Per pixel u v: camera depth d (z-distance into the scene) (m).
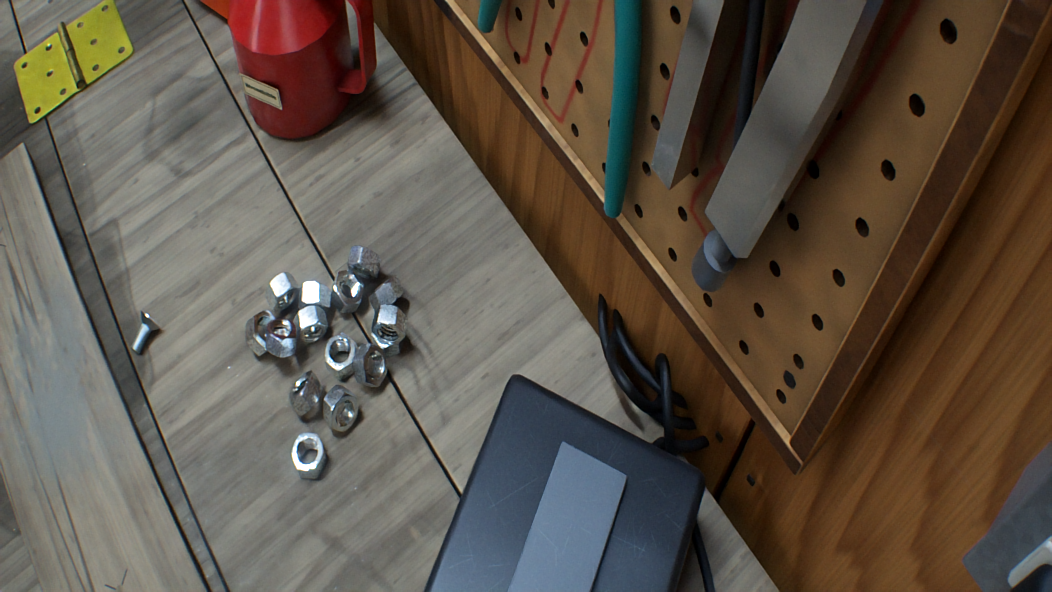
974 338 0.291
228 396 0.498
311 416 0.497
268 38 0.526
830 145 0.284
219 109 0.597
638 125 0.381
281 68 0.537
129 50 0.617
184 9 0.643
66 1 0.644
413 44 0.636
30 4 0.641
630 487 0.431
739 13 0.285
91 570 0.423
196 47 0.624
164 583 0.425
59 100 0.591
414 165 0.585
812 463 0.416
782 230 0.326
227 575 0.449
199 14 0.641
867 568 0.409
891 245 0.278
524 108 0.460
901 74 0.245
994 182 0.258
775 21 0.282
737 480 0.489
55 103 0.590
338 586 0.453
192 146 0.581
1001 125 0.228
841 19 0.230
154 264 0.535
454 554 0.410
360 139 0.593
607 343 0.526
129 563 0.427
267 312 0.508
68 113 0.589
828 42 0.238
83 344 0.484
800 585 0.475
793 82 0.257
